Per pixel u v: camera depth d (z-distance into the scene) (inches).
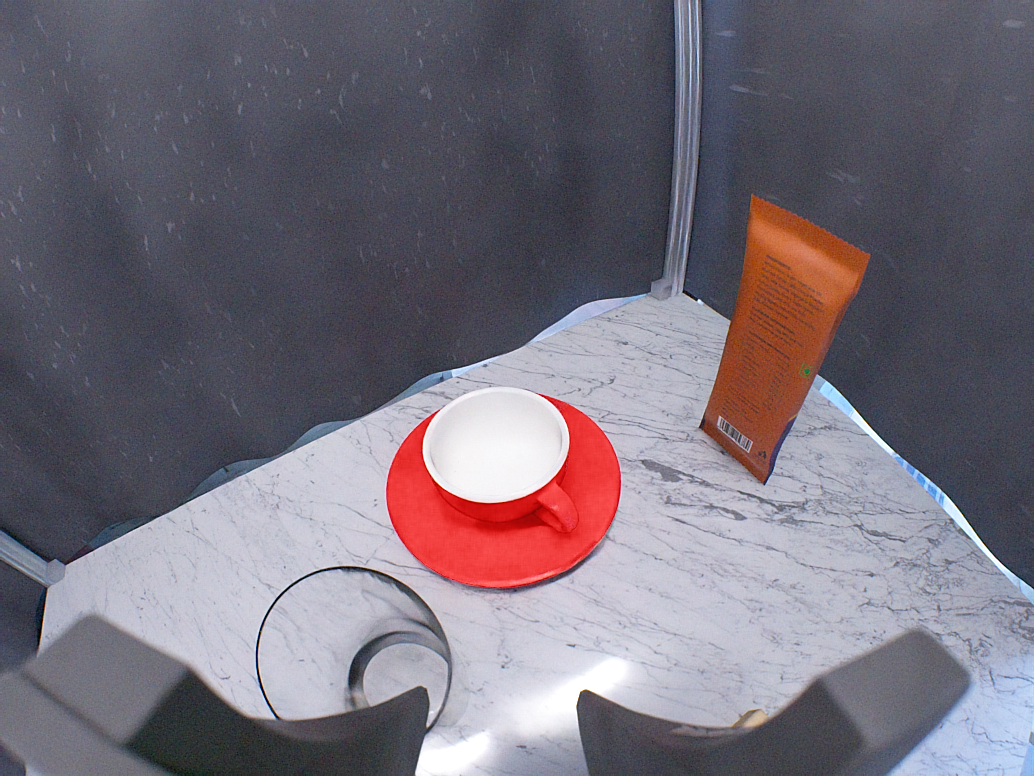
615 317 17.40
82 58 3.25
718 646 7.81
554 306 16.74
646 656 7.99
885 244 9.10
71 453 7.95
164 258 7.57
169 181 6.69
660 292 17.85
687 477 11.56
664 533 10.37
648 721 2.60
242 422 11.75
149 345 8.86
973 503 7.54
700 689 7.09
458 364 15.59
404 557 10.41
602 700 3.57
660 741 2.01
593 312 78.42
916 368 9.15
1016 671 3.67
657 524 10.59
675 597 9.00
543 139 12.00
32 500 7.23
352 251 10.99
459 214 11.86
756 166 12.04
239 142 7.17
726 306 16.72
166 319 8.59
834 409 12.68
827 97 8.03
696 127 12.95
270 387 11.99
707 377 14.47
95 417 7.96
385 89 8.54
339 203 9.93
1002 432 6.30
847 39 6.10
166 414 10.30
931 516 8.50
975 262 5.88
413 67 8.31
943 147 5.48
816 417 12.54
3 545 5.92
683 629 8.34
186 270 8.21
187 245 7.94
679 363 15.11
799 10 6.67
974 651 4.78
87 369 7.38
